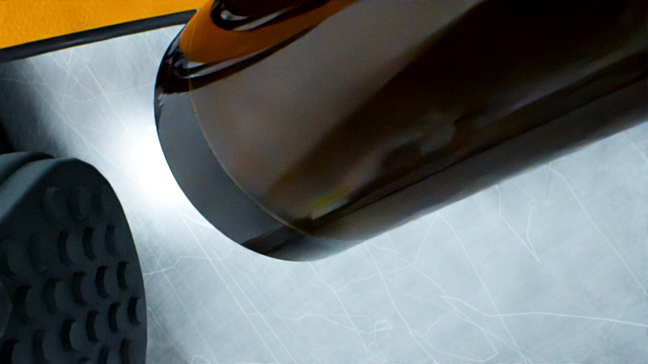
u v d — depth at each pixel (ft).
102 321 0.250
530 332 0.651
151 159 0.895
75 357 0.237
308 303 0.812
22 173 0.222
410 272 0.710
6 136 1.107
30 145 1.069
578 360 0.631
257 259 0.838
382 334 0.761
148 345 1.050
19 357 0.203
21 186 0.215
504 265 0.643
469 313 0.684
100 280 0.251
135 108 0.880
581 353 0.626
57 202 0.224
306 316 0.821
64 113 0.982
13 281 0.205
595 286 0.597
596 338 0.613
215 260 0.885
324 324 0.808
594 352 0.618
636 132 0.531
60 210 0.225
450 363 0.719
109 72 0.888
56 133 1.011
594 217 0.576
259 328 0.879
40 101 1.010
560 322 0.629
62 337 0.229
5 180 0.220
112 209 0.263
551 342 0.641
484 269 0.657
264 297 0.854
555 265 0.612
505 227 0.629
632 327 0.589
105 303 0.257
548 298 0.628
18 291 0.207
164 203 0.909
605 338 0.607
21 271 0.209
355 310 0.772
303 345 0.841
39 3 0.515
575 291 0.609
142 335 0.285
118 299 0.267
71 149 1.001
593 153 0.558
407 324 0.735
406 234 0.696
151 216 0.936
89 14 0.548
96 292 0.251
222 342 0.935
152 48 0.823
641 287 0.572
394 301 0.735
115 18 0.565
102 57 0.887
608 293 0.592
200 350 0.972
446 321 0.704
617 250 0.574
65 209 0.228
